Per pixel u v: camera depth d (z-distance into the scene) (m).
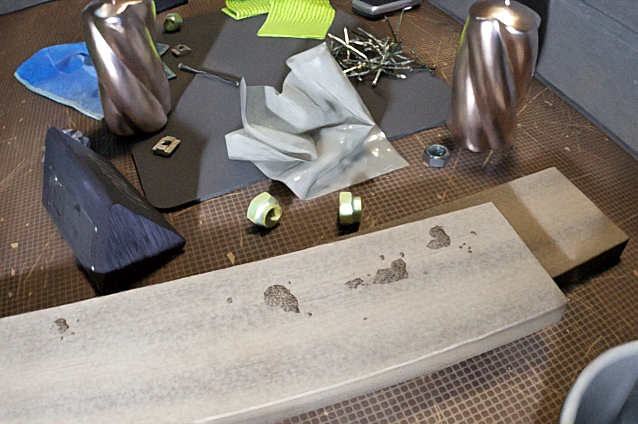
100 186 0.314
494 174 0.438
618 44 0.448
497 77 0.399
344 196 0.380
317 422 0.273
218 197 0.413
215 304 0.280
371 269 0.301
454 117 0.450
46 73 0.562
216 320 0.272
